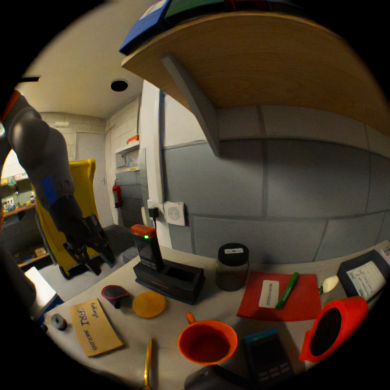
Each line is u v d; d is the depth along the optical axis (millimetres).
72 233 146
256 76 145
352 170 162
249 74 143
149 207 437
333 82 62
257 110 268
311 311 89
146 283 258
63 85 459
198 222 398
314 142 217
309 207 251
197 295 230
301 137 233
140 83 1223
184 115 352
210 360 60
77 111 1202
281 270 270
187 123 354
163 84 174
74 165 791
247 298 199
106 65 623
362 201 144
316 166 227
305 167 243
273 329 91
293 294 162
